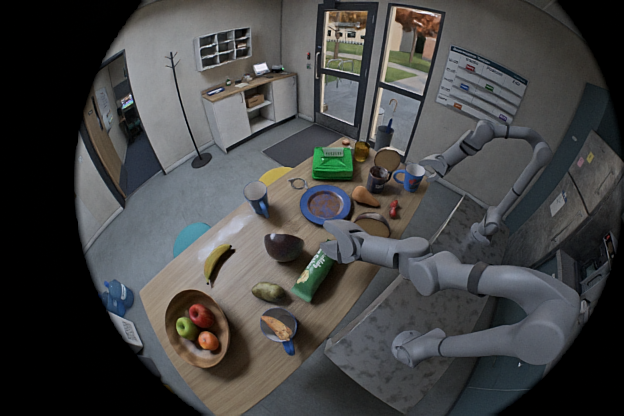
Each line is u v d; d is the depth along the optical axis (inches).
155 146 67.16
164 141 71.69
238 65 90.68
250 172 88.64
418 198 32.55
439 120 79.35
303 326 16.58
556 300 3.06
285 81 107.05
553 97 38.12
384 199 31.68
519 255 46.40
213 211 68.87
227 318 15.19
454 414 15.98
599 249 14.10
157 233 53.64
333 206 29.37
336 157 33.76
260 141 109.12
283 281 20.24
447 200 87.66
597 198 16.24
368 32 72.92
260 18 80.48
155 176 77.06
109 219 43.51
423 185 35.17
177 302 12.94
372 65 82.98
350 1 65.52
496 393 13.18
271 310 14.39
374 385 11.63
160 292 13.89
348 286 20.81
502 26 37.56
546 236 35.40
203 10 48.77
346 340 15.69
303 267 21.98
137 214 55.99
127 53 25.96
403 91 82.55
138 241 46.85
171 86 61.01
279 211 27.77
